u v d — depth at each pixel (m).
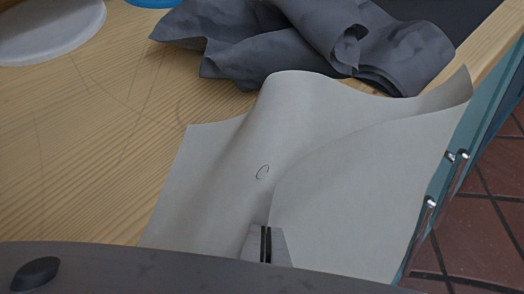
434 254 1.019
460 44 0.370
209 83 0.349
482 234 1.055
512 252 1.028
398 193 0.211
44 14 0.444
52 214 0.262
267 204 0.203
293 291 0.073
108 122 0.320
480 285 0.977
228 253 0.191
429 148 0.218
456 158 0.409
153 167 0.284
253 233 0.171
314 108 0.250
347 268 0.199
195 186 0.248
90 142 0.305
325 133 0.250
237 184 0.213
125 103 0.336
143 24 0.430
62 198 0.270
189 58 0.378
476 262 1.008
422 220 0.379
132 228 0.250
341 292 0.075
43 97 0.348
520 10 0.411
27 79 0.369
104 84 0.357
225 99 0.332
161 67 0.370
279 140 0.225
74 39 0.400
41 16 0.441
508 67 0.718
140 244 0.237
